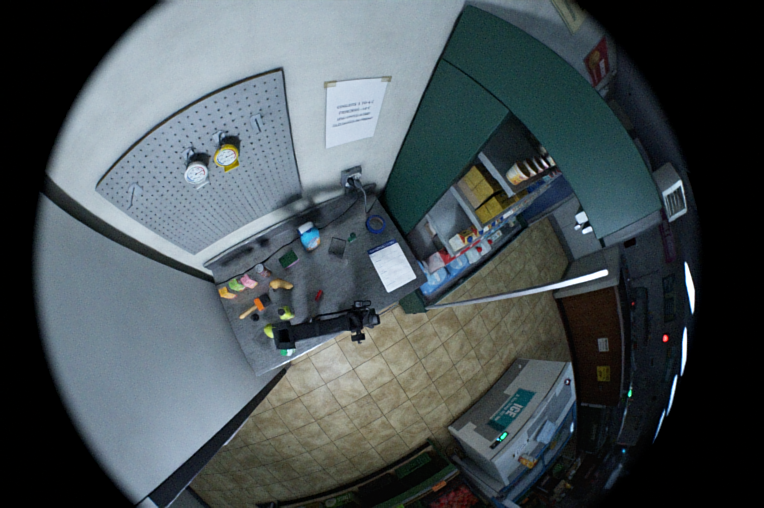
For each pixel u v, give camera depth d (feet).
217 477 3.211
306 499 3.648
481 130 1.527
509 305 7.185
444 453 5.126
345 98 1.620
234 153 1.345
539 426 3.149
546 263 8.353
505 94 1.062
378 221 3.840
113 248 0.883
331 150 2.339
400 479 3.907
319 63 1.117
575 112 0.622
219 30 0.395
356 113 1.894
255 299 3.001
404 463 4.557
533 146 2.283
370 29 0.909
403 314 6.366
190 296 2.243
